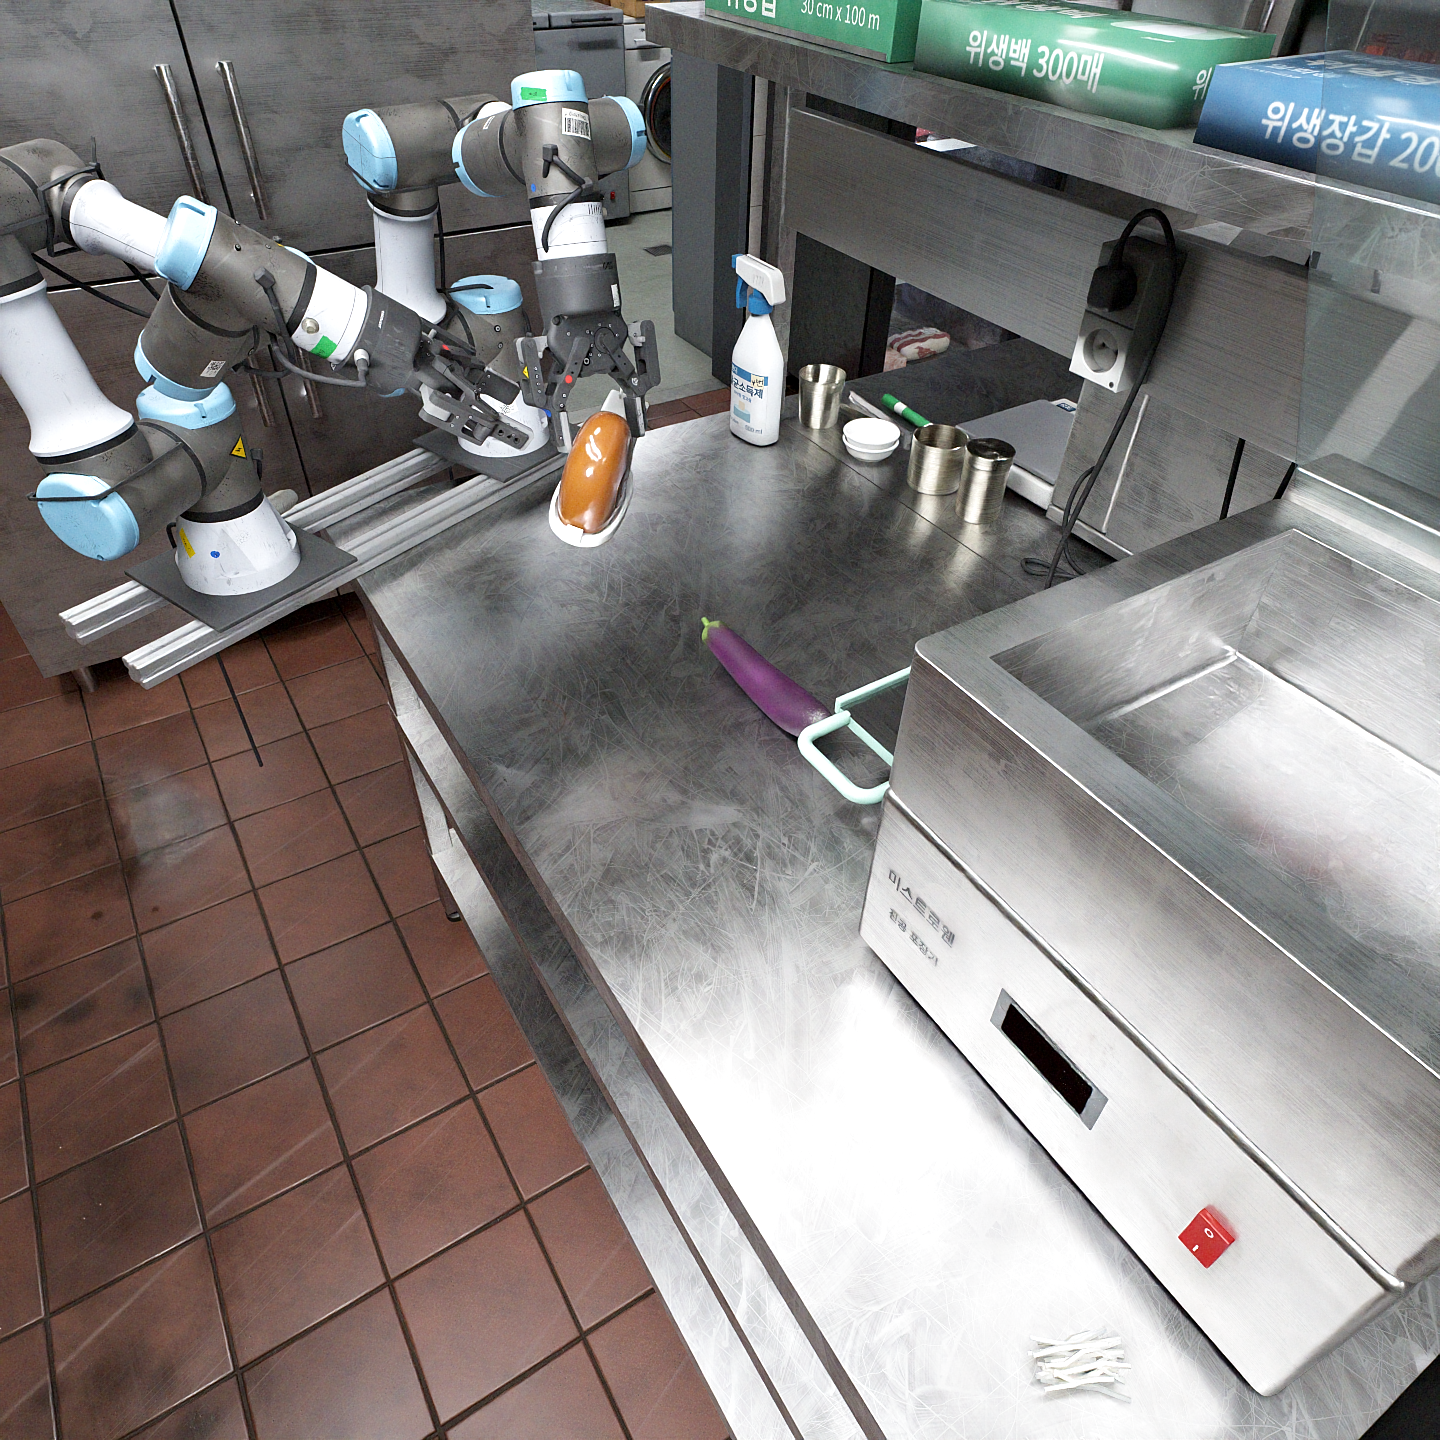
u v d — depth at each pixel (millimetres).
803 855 897
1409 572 689
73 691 2329
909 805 675
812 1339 635
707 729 1019
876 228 1224
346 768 2159
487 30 1892
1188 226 3426
